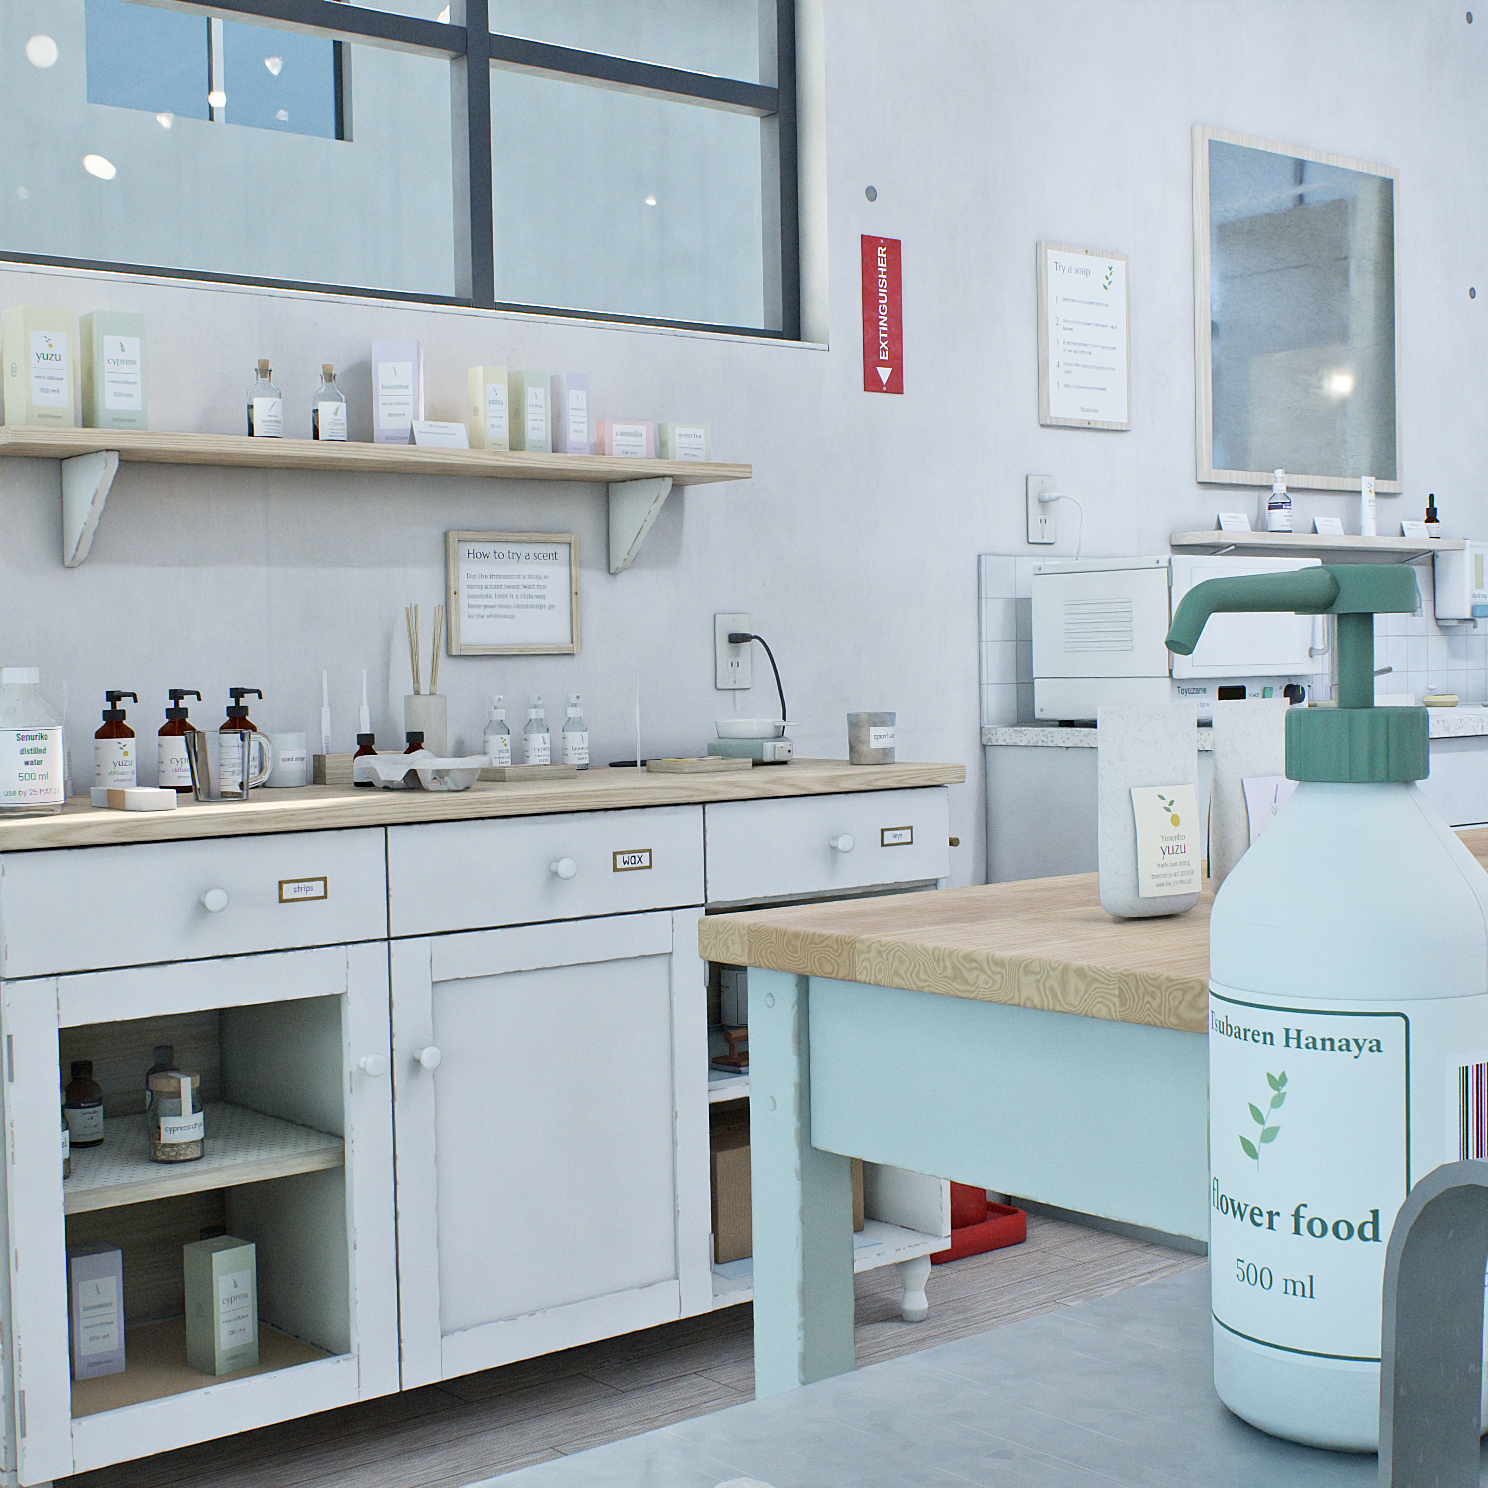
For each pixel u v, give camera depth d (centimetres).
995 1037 143.4
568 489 329.4
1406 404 466.1
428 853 263.4
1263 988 53.9
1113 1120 135.8
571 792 274.8
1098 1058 136.6
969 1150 145.6
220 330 293.2
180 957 243.4
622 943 282.0
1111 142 405.4
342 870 256.1
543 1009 275.2
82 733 282.0
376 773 278.2
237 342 294.8
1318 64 444.9
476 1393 294.8
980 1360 61.2
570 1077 278.0
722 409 347.9
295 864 252.2
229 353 294.1
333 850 255.3
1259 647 369.9
